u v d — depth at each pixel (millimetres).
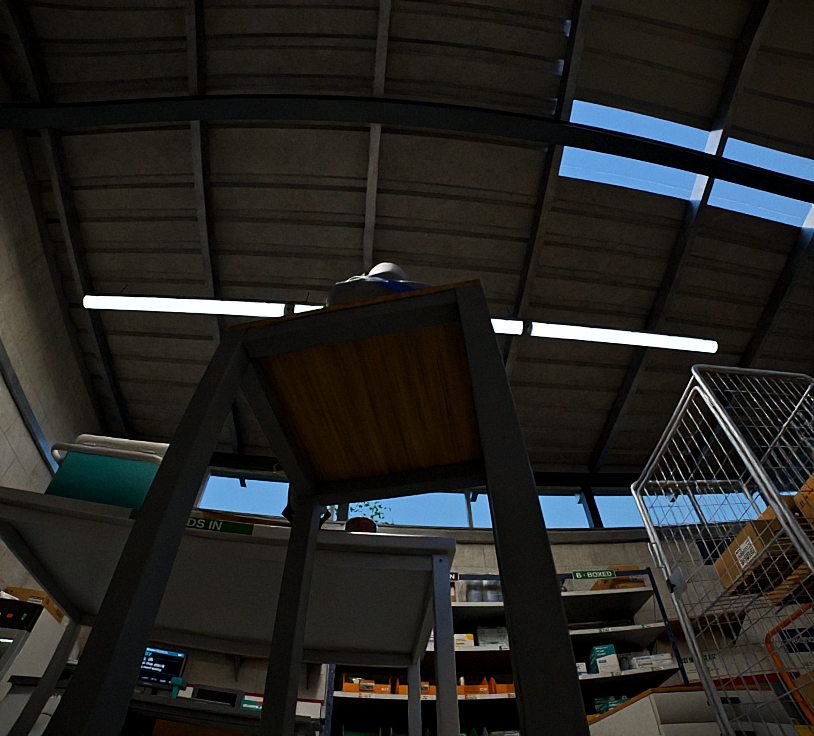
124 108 2366
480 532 3831
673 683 2859
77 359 3766
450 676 829
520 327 3241
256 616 1265
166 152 2890
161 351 3841
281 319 718
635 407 4305
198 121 2662
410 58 2615
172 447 525
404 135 2902
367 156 2979
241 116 2456
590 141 2558
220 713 2054
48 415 3326
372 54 2596
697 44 2491
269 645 1389
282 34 2509
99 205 3071
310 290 3546
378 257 3438
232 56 2557
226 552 1007
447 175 3059
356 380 784
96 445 1318
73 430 3698
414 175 3058
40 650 2243
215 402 590
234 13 2403
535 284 3533
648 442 4535
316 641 1359
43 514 994
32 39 2395
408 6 2453
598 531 3963
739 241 3312
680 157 2582
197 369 3956
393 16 2461
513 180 3076
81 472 1231
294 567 776
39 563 1155
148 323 3678
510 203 3189
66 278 3423
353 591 1161
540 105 2808
